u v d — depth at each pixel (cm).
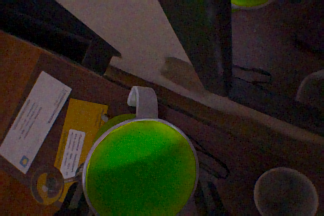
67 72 66.1
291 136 49.7
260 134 76.8
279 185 49.3
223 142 53.5
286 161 49.9
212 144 54.0
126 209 19.1
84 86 64.2
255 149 51.6
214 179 53.0
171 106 129.3
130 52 37.5
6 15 47.0
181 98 76.1
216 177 52.1
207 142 54.3
